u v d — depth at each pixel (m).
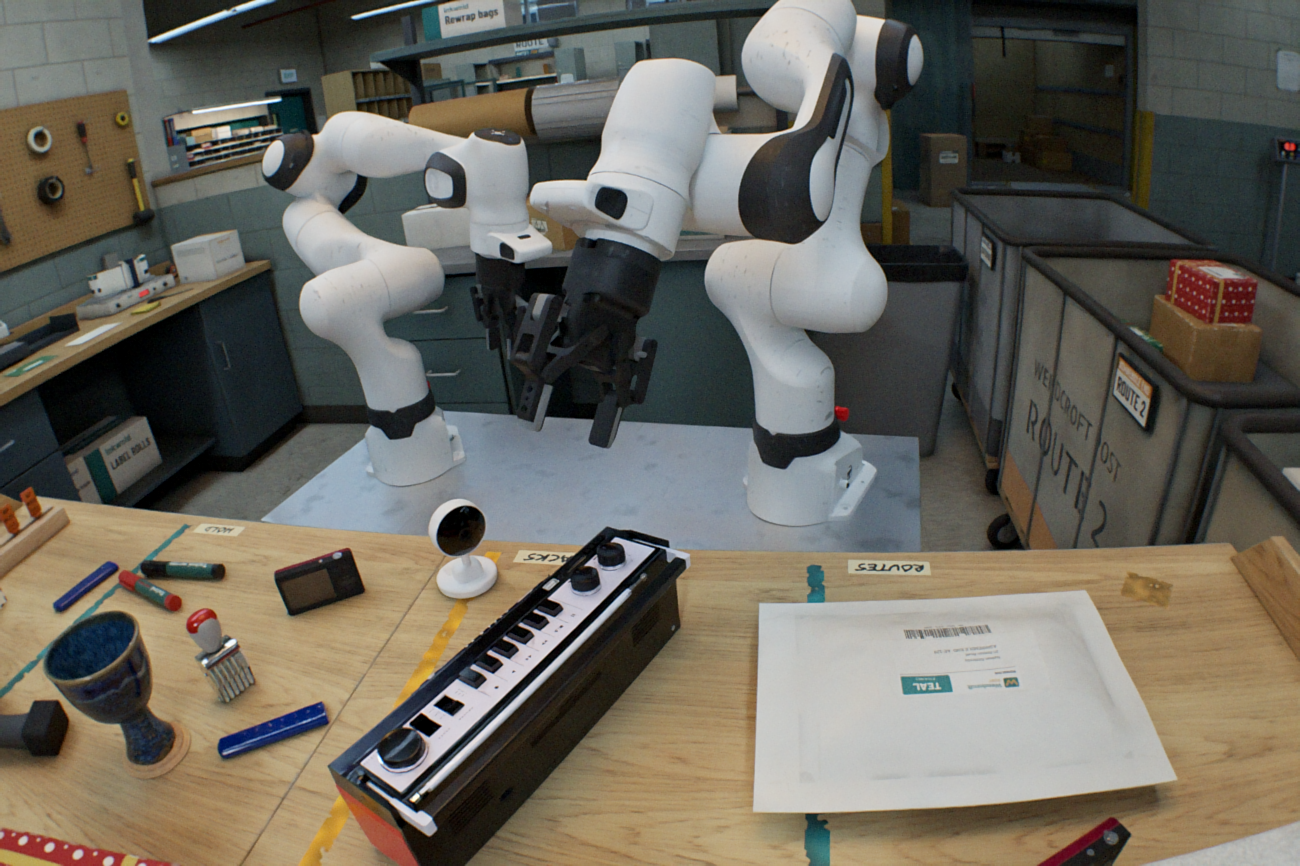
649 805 0.522
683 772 0.550
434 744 0.464
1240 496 0.798
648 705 0.622
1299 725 0.454
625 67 7.818
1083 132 9.467
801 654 0.606
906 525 0.990
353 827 0.508
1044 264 1.611
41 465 1.923
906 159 8.362
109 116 2.703
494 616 0.752
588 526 1.071
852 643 0.578
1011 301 1.981
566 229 2.182
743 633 0.696
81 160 2.582
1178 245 1.761
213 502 2.792
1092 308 1.323
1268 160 3.834
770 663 0.613
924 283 2.303
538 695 0.525
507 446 1.335
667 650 0.685
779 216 0.600
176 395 2.904
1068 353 1.496
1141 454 1.134
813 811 0.470
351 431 3.329
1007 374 2.075
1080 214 2.648
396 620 0.754
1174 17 3.621
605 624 0.590
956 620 0.598
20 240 2.314
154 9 6.010
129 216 2.904
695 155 0.593
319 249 1.154
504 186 0.993
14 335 2.319
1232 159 3.910
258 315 3.046
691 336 2.219
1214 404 0.924
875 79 0.848
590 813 0.519
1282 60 3.511
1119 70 7.888
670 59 0.579
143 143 2.957
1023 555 0.747
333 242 1.154
